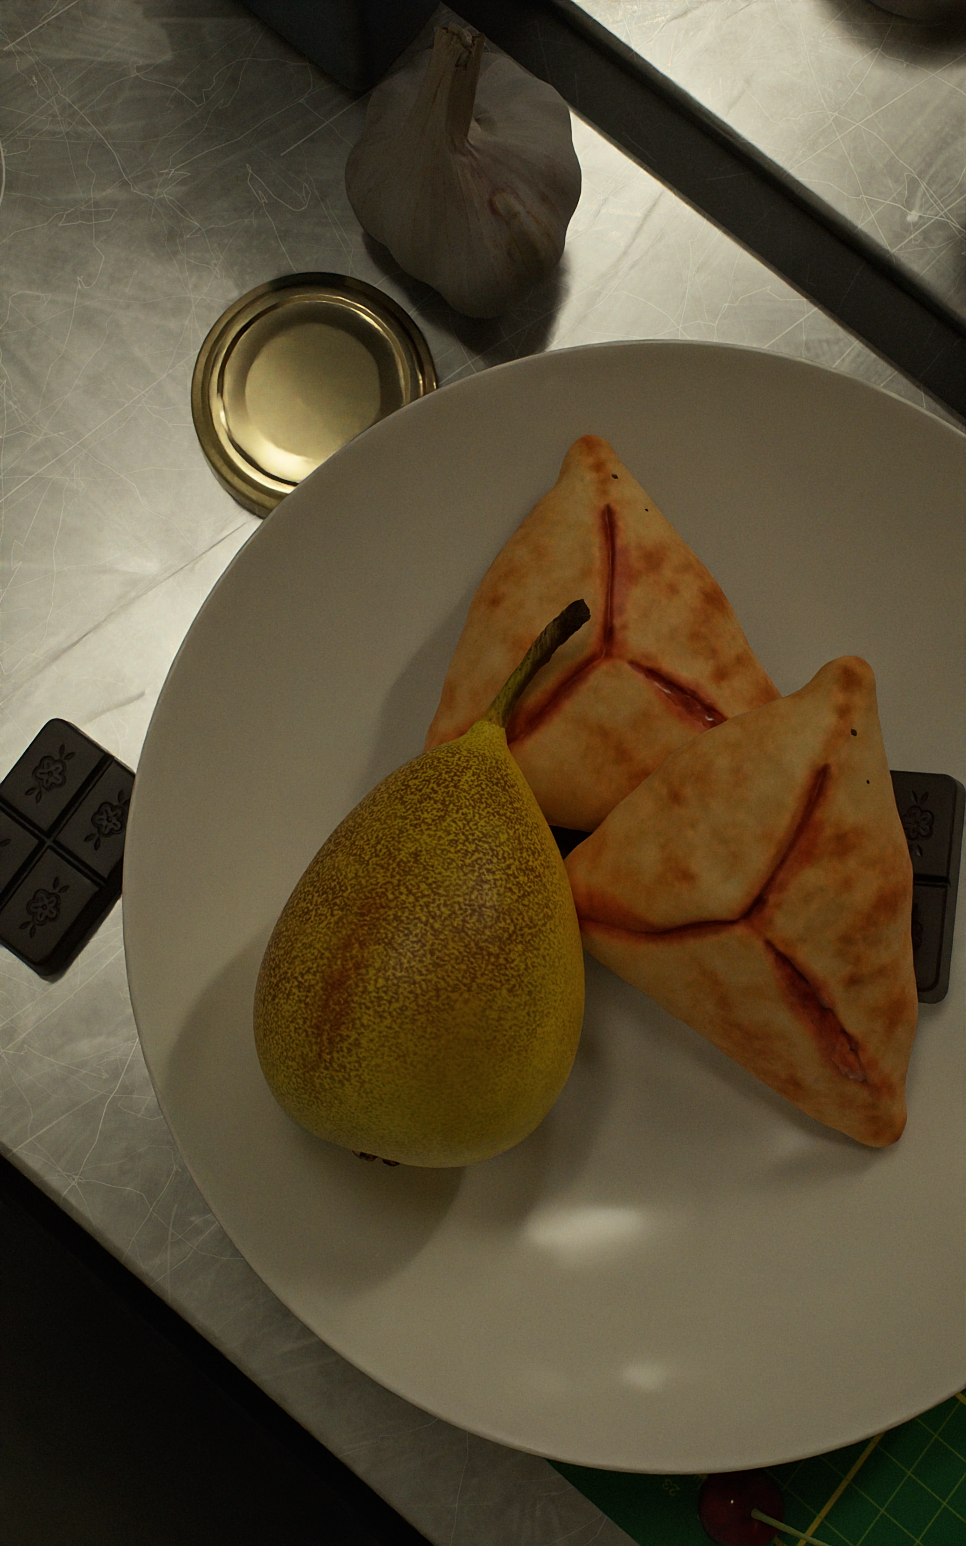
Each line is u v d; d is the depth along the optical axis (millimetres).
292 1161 473
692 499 509
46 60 548
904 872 453
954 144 546
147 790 478
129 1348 1070
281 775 497
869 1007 457
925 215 542
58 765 505
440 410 496
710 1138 490
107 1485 795
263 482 518
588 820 479
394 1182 480
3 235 540
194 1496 890
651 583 476
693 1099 492
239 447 520
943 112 547
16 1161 499
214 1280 494
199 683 486
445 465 501
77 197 542
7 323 535
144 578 524
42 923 498
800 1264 475
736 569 511
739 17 552
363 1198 475
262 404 522
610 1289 475
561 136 506
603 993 498
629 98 554
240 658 491
